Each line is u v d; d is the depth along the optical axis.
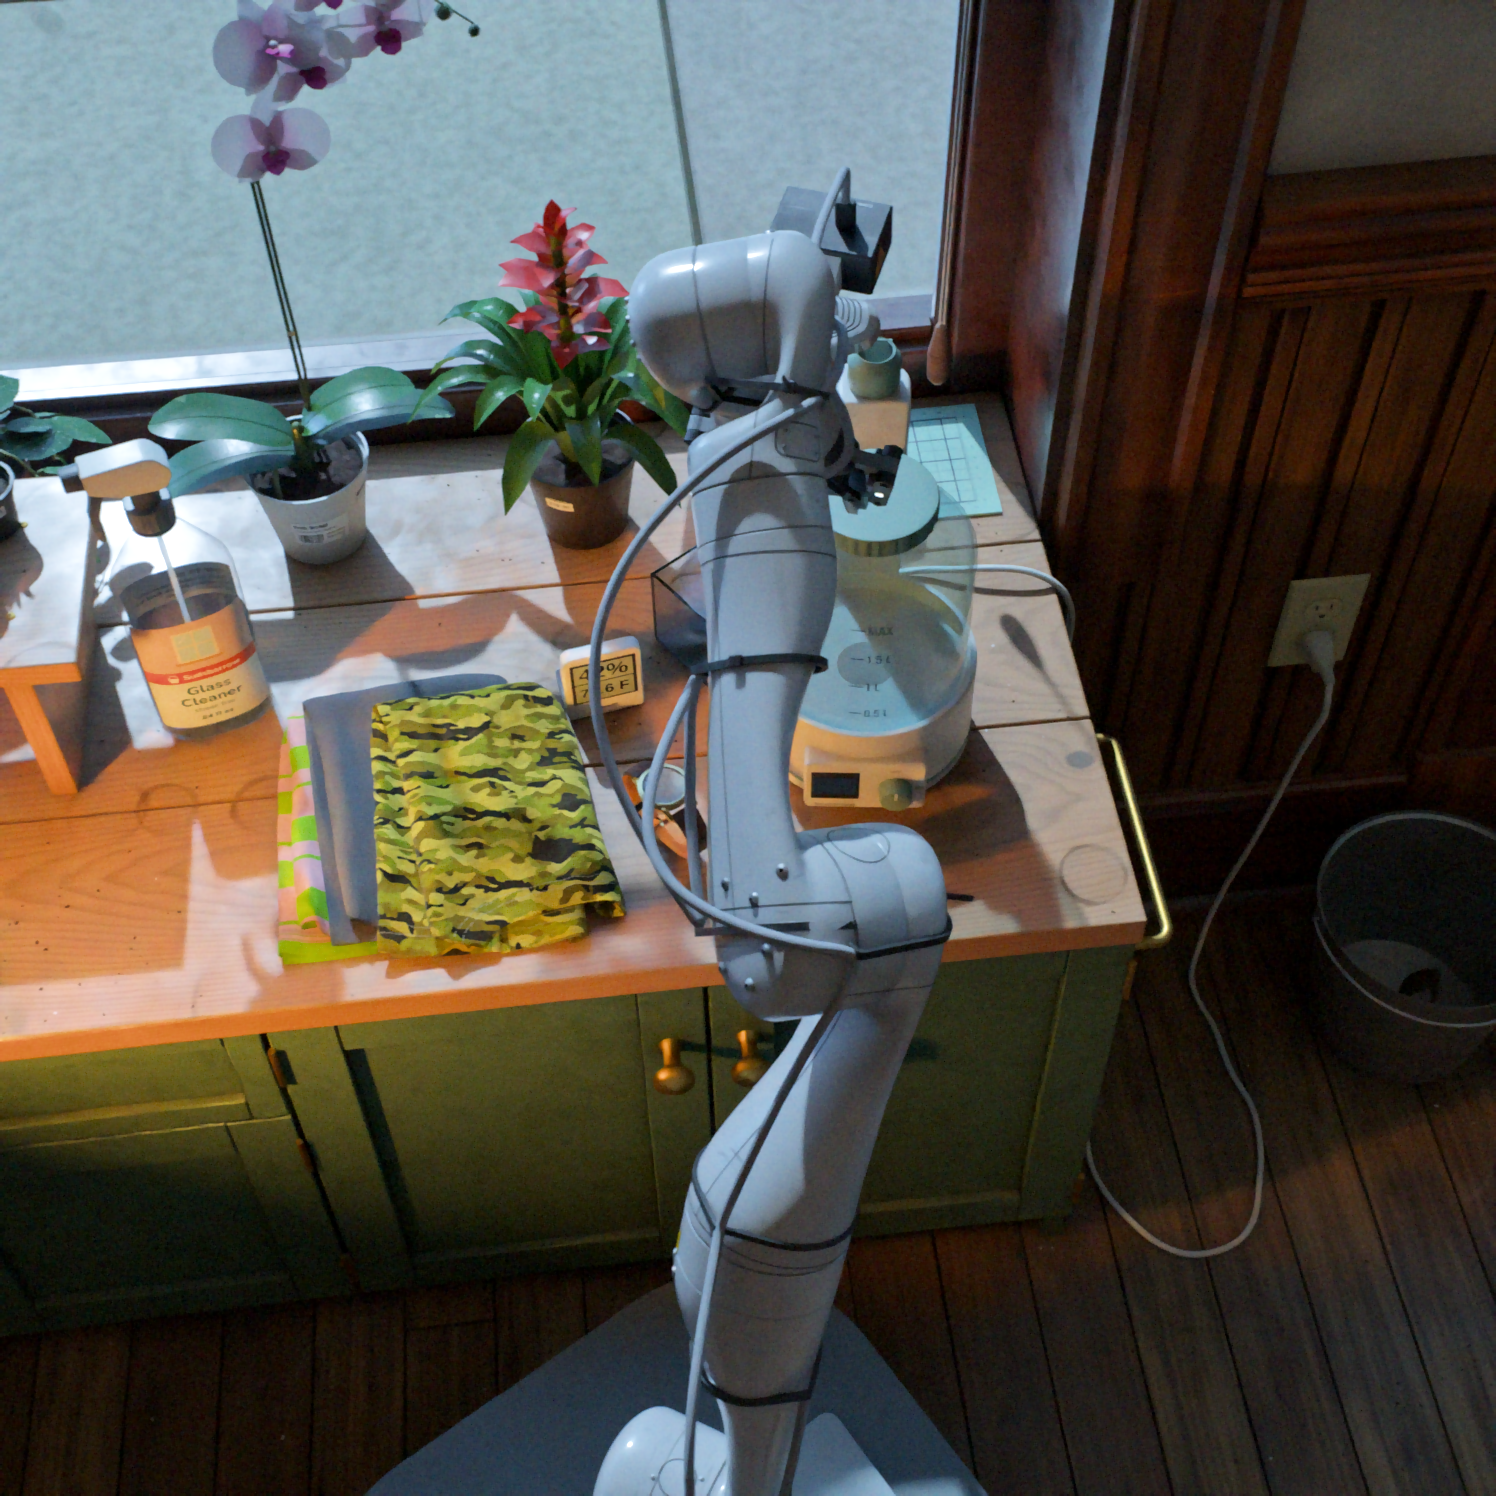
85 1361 1.929
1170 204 1.486
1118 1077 2.088
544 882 1.513
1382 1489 1.839
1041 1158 1.813
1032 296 1.699
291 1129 1.631
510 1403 1.592
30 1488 1.860
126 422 1.785
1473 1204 2.001
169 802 1.591
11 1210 1.698
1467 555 1.828
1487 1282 1.958
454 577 1.730
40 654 1.475
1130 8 1.384
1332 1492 1.838
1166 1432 1.871
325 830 1.543
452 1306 1.953
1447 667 1.952
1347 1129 2.050
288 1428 1.887
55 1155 1.621
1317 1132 2.048
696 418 1.302
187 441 1.808
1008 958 1.549
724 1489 1.212
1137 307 1.559
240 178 1.477
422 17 1.461
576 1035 1.584
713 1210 1.112
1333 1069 2.091
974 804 1.577
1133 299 1.553
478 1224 1.813
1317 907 1.974
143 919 1.526
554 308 1.590
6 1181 1.660
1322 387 1.650
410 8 1.448
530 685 1.612
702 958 1.496
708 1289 1.088
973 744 1.612
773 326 1.039
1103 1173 2.024
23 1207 1.696
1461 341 1.645
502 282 1.551
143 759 1.618
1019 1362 1.911
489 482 1.798
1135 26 1.376
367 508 1.781
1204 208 1.493
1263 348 1.613
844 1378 1.599
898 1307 1.944
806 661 1.029
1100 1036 1.656
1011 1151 1.814
